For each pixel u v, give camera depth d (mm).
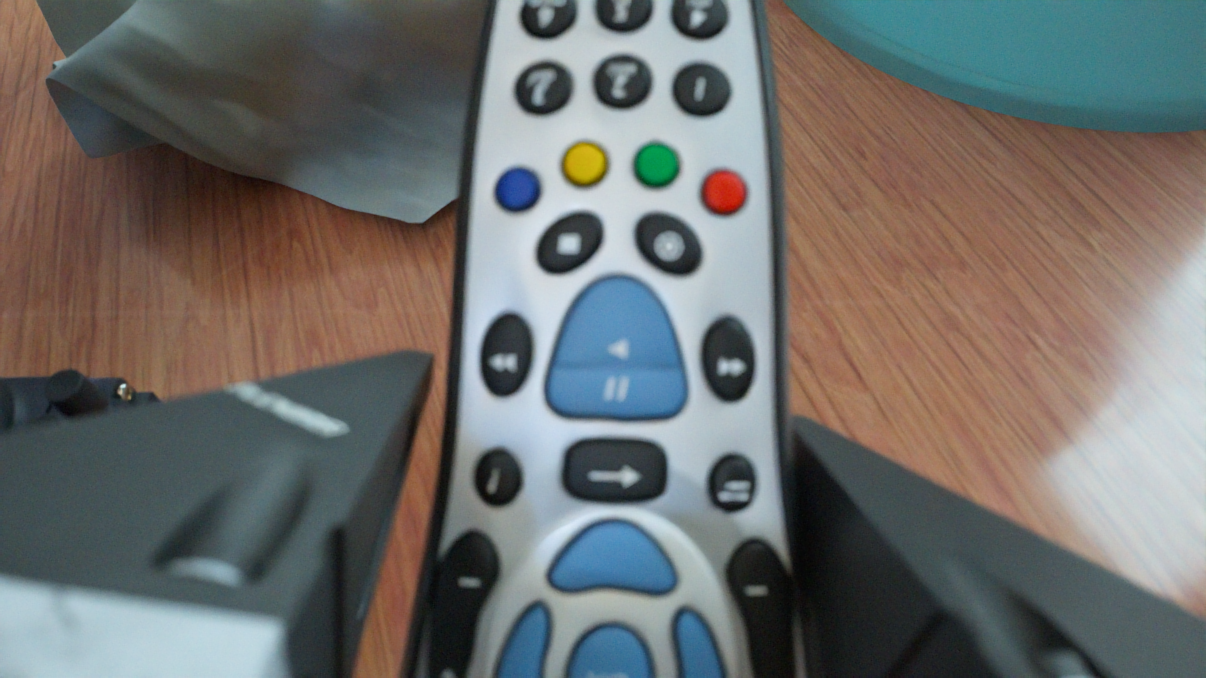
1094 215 251
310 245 255
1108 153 268
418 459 207
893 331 226
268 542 61
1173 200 254
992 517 89
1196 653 66
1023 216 252
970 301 232
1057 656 60
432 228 257
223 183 274
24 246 260
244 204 267
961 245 245
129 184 276
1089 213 252
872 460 101
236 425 73
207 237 259
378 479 75
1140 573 182
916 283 237
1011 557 79
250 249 255
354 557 69
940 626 67
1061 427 206
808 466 101
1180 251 241
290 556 54
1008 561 78
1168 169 263
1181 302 229
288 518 63
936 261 241
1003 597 72
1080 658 63
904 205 256
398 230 257
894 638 73
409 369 100
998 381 215
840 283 237
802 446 104
